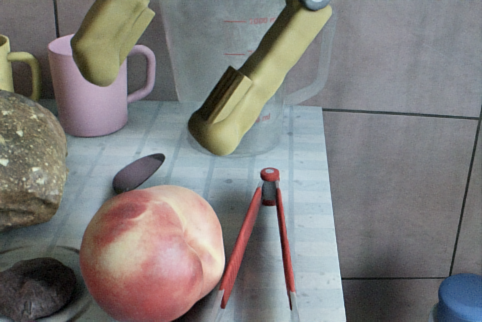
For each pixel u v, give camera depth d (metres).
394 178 0.788
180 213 0.348
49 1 0.561
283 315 0.396
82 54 0.229
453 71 0.728
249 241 0.457
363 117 0.732
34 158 0.398
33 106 0.429
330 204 0.522
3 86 0.509
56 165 0.418
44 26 0.573
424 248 0.860
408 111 0.742
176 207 0.346
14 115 0.405
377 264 0.856
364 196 0.792
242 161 0.558
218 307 0.359
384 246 0.842
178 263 0.328
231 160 0.556
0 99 0.404
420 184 0.803
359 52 0.687
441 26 0.694
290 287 0.385
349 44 0.679
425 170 0.793
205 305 0.388
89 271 0.317
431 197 0.818
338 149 0.747
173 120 0.606
